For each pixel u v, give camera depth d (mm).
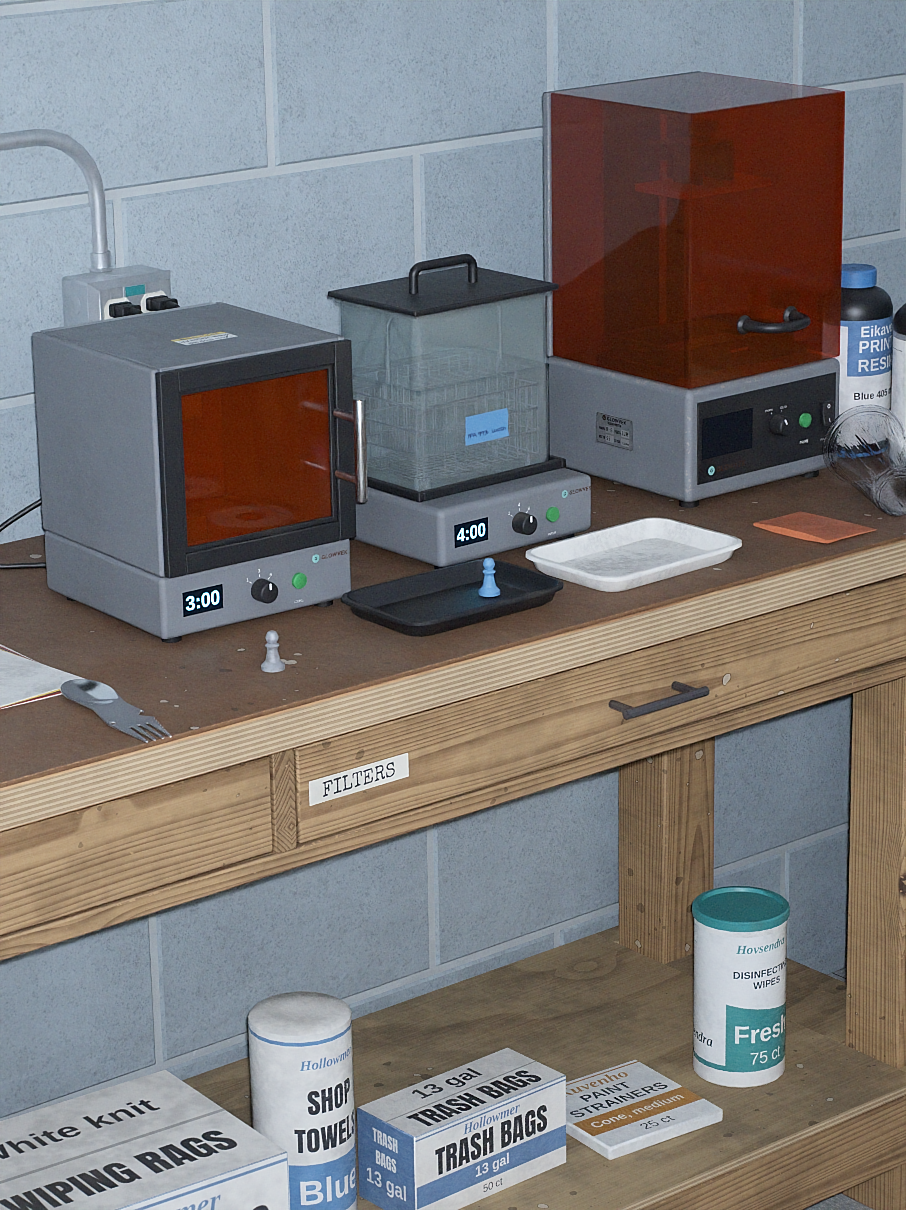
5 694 2815
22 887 2712
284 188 3446
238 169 3402
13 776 2627
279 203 3446
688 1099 3503
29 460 3312
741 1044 3547
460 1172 3290
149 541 2929
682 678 3180
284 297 3479
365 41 3473
